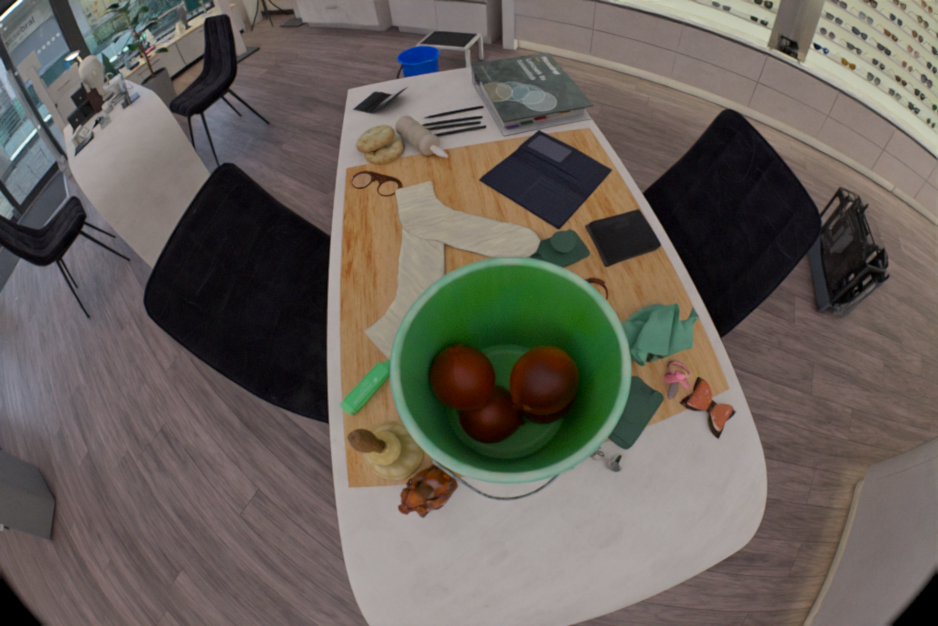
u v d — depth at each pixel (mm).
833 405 833
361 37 3157
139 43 2082
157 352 1231
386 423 431
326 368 779
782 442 823
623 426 400
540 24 2421
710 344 461
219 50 1921
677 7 1976
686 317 497
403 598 280
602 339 339
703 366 441
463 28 2731
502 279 389
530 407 330
